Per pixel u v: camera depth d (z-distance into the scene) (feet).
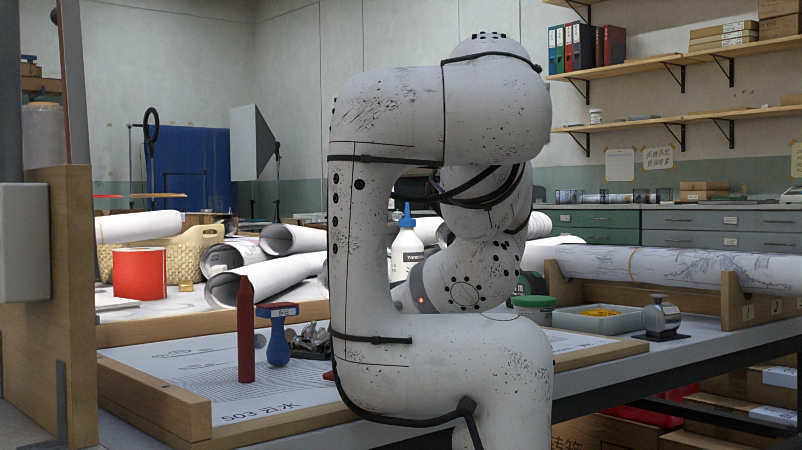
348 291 1.976
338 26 23.843
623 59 15.942
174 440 2.012
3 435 1.939
